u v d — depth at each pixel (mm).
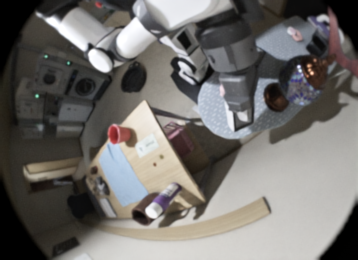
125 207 639
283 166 305
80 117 1982
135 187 585
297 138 362
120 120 1738
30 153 872
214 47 121
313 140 240
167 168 508
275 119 301
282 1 435
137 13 88
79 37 137
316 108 356
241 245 137
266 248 88
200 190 474
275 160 388
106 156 689
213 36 106
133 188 591
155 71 1500
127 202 618
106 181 712
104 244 295
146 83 1550
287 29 236
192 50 548
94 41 167
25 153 720
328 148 141
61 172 2178
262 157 517
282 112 290
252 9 65
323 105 293
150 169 544
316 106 368
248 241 137
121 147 625
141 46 179
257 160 532
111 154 640
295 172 223
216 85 377
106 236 398
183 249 207
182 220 397
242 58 119
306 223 66
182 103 1343
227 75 167
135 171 583
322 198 72
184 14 81
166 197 364
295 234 67
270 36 282
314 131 266
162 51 1473
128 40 158
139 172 572
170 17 88
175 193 416
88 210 1142
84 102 1870
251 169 492
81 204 1104
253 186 349
